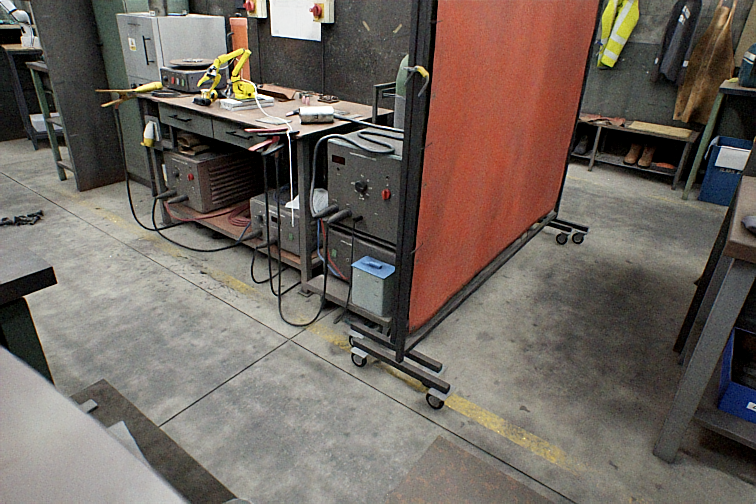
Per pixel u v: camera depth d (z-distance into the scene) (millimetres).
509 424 1798
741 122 4064
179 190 3011
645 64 4333
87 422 234
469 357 2129
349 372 2014
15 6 4468
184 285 2549
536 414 1847
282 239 2547
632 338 2294
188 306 2382
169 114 2728
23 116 4655
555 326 2356
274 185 3538
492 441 1726
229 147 3074
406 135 1603
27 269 1034
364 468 1606
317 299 2484
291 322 2280
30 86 4735
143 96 2714
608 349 2214
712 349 1468
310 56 2929
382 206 2017
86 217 3239
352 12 2645
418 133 1483
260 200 2582
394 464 1625
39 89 3511
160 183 3060
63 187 3697
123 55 3143
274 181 3523
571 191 4063
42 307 2326
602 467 1646
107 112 3612
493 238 2362
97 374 1941
